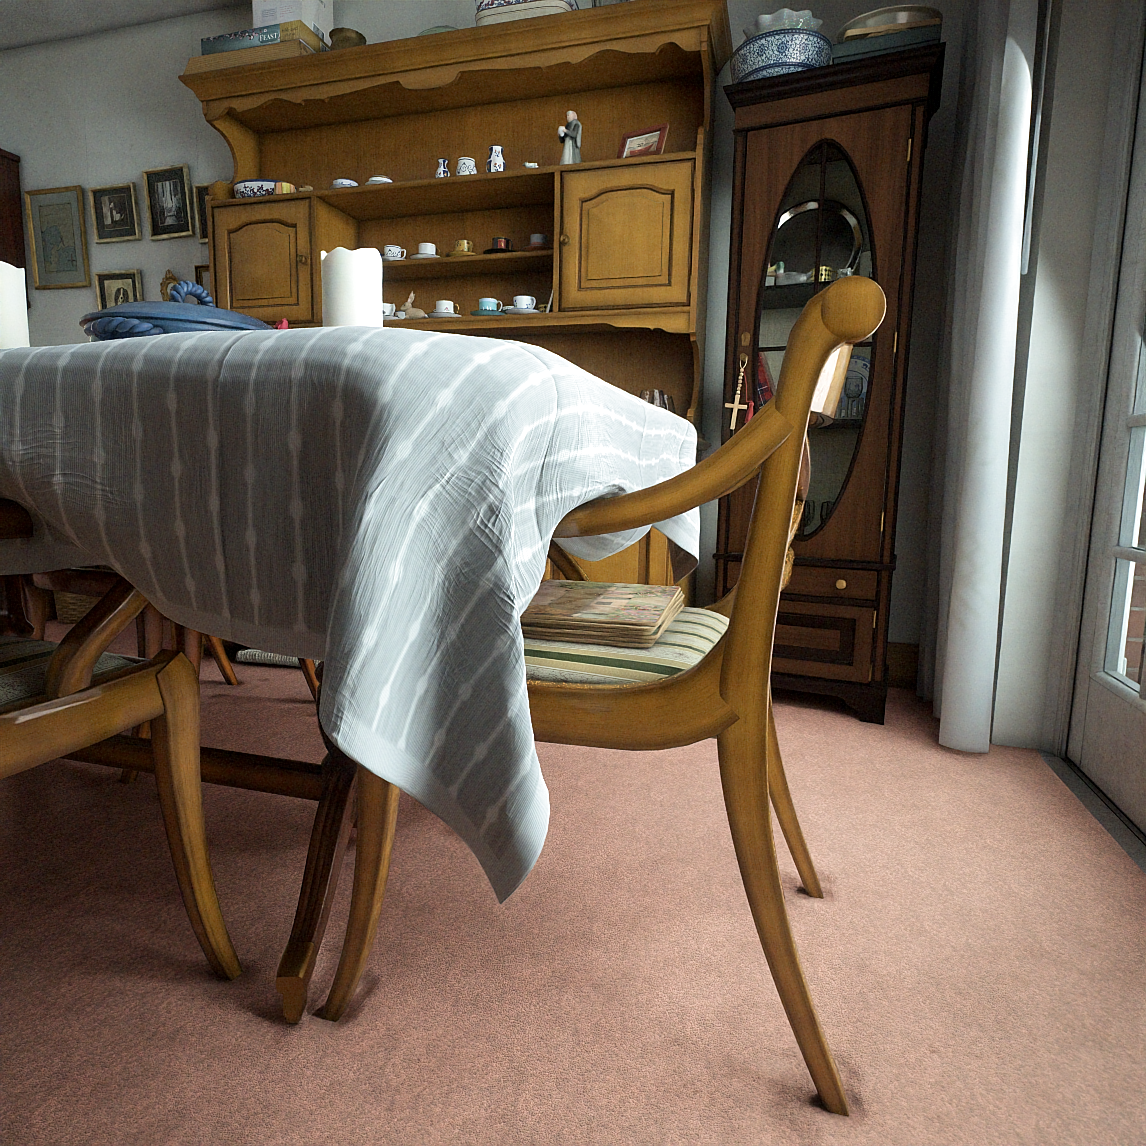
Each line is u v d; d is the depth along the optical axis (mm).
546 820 556
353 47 2298
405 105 2531
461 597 543
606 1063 844
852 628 2028
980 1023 916
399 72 2319
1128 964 1033
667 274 2167
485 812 554
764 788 756
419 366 522
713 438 2454
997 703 1864
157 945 1036
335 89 2387
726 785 766
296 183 2756
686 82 2326
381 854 851
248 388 536
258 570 569
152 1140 738
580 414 636
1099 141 1666
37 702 708
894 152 1856
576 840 1352
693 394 2307
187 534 587
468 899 1160
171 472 577
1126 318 1583
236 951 1026
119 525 598
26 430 592
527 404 554
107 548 610
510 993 954
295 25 2377
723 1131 759
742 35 2284
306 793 1215
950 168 2167
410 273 2582
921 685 2222
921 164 1834
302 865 1250
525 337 2574
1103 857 1325
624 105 2387
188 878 890
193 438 563
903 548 2327
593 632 872
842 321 684
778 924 770
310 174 2735
